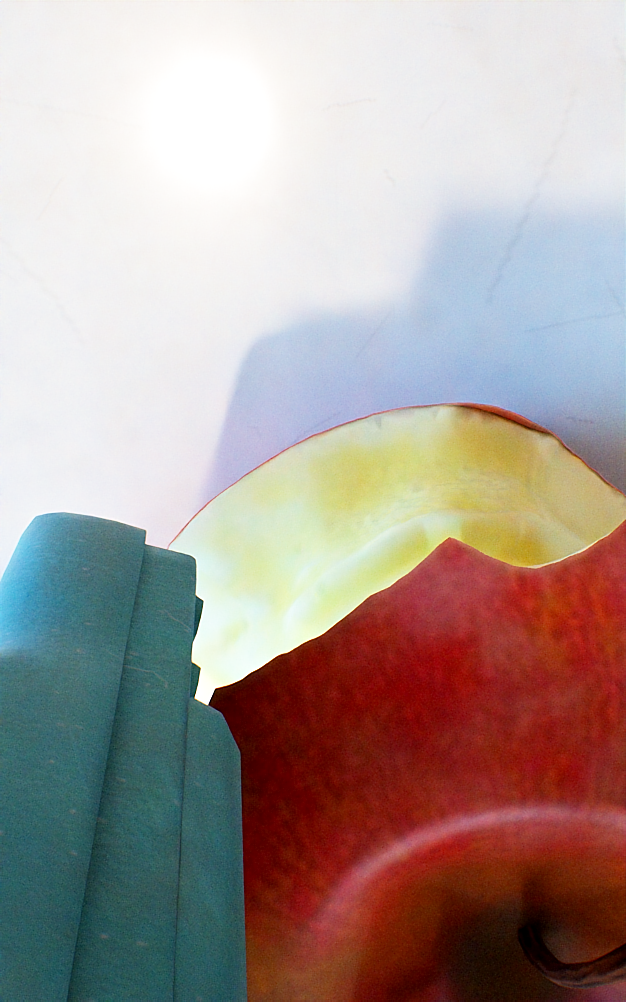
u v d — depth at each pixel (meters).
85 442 0.127
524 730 0.064
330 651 0.067
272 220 0.120
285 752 0.066
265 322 0.123
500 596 0.066
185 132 0.117
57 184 0.119
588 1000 0.074
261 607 0.108
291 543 0.110
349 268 0.122
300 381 0.125
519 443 0.117
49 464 0.128
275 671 0.068
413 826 0.064
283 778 0.065
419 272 0.122
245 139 0.118
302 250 0.121
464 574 0.067
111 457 0.128
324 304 0.123
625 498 0.121
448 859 0.067
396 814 0.064
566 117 0.117
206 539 0.113
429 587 0.067
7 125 0.117
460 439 0.116
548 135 0.117
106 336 0.124
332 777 0.065
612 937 0.073
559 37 0.114
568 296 0.122
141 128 0.117
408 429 0.116
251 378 0.125
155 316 0.123
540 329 0.123
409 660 0.065
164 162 0.118
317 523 0.110
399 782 0.064
